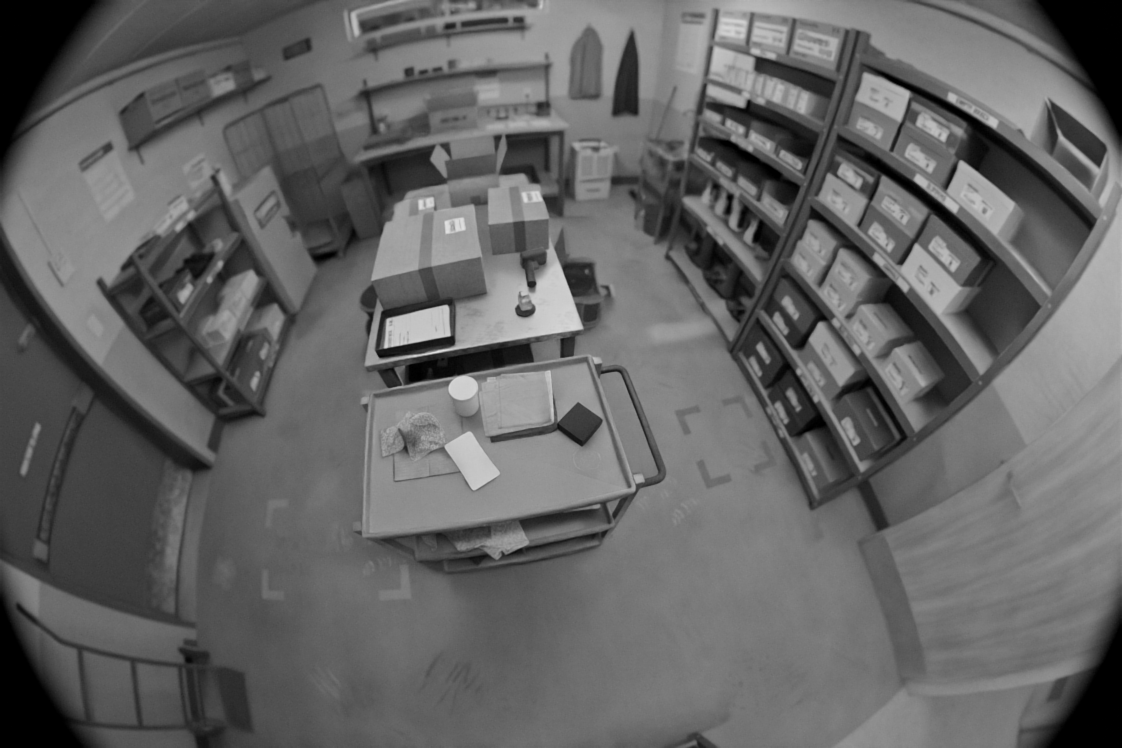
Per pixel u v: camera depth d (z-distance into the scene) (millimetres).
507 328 1060
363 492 750
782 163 1331
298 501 1527
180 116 900
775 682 1060
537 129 2429
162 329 1076
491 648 1212
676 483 1679
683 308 2441
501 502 779
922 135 613
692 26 1918
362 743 858
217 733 596
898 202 832
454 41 2132
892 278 940
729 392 2012
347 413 1870
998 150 463
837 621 1187
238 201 1511
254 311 2046
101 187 566
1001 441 720
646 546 1495
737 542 1488
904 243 866
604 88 2787
